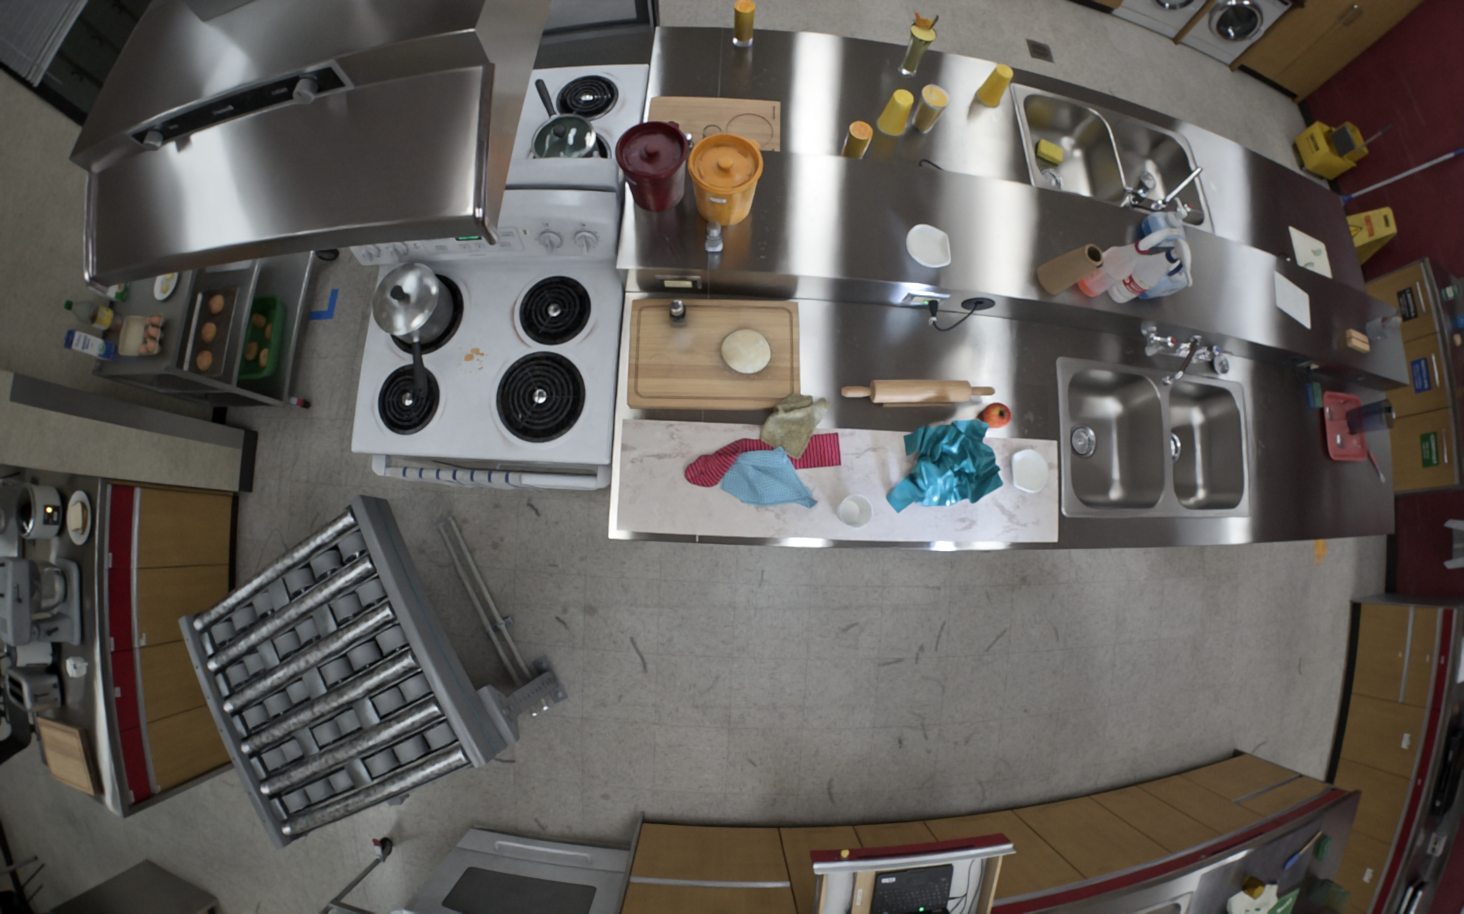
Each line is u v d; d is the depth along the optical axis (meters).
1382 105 1.837
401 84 0.507
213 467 2.036
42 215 1.090
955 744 2.193
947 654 2.241
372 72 0.486
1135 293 1.234
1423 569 1.918
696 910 1.483
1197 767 2.149
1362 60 1.864
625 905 1.484
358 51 0.451
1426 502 1.945
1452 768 1.148
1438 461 1.615
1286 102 2.681
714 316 1.409
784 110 1.532
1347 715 2.076
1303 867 1.217
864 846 1.880
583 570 2.280
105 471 1.415
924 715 2.210
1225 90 2.653
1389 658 1.821
